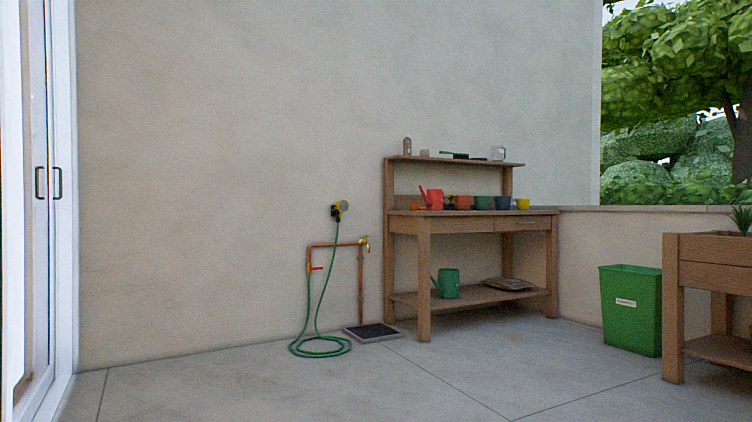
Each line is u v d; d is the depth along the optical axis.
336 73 2.977
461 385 2.092
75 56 2.258
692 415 1.827
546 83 4.025
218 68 2.598
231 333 2.654
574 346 2.685
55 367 2.225
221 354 2.528
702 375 2.256
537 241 3.572
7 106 1.277
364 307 3.109
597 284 3.108
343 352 2.530
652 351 2.489
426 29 3.346
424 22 3.336
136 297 2.403
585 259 3.189
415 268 3.325
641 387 2.094
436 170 3.412
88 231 2.291
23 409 1.678
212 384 2.108
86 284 2.291
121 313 2.369
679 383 2.138
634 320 2.567
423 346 2.665
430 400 1.931
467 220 2.909
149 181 2.426
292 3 2.818
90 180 2.293
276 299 2.789
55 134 2.180
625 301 2.607
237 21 2.649
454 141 3.498
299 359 2.440
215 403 1.907
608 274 2.691
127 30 2.368
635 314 2.560
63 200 2.229
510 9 3.783
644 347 2.527
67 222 2.238
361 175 3.083
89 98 2.287
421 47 3.325
